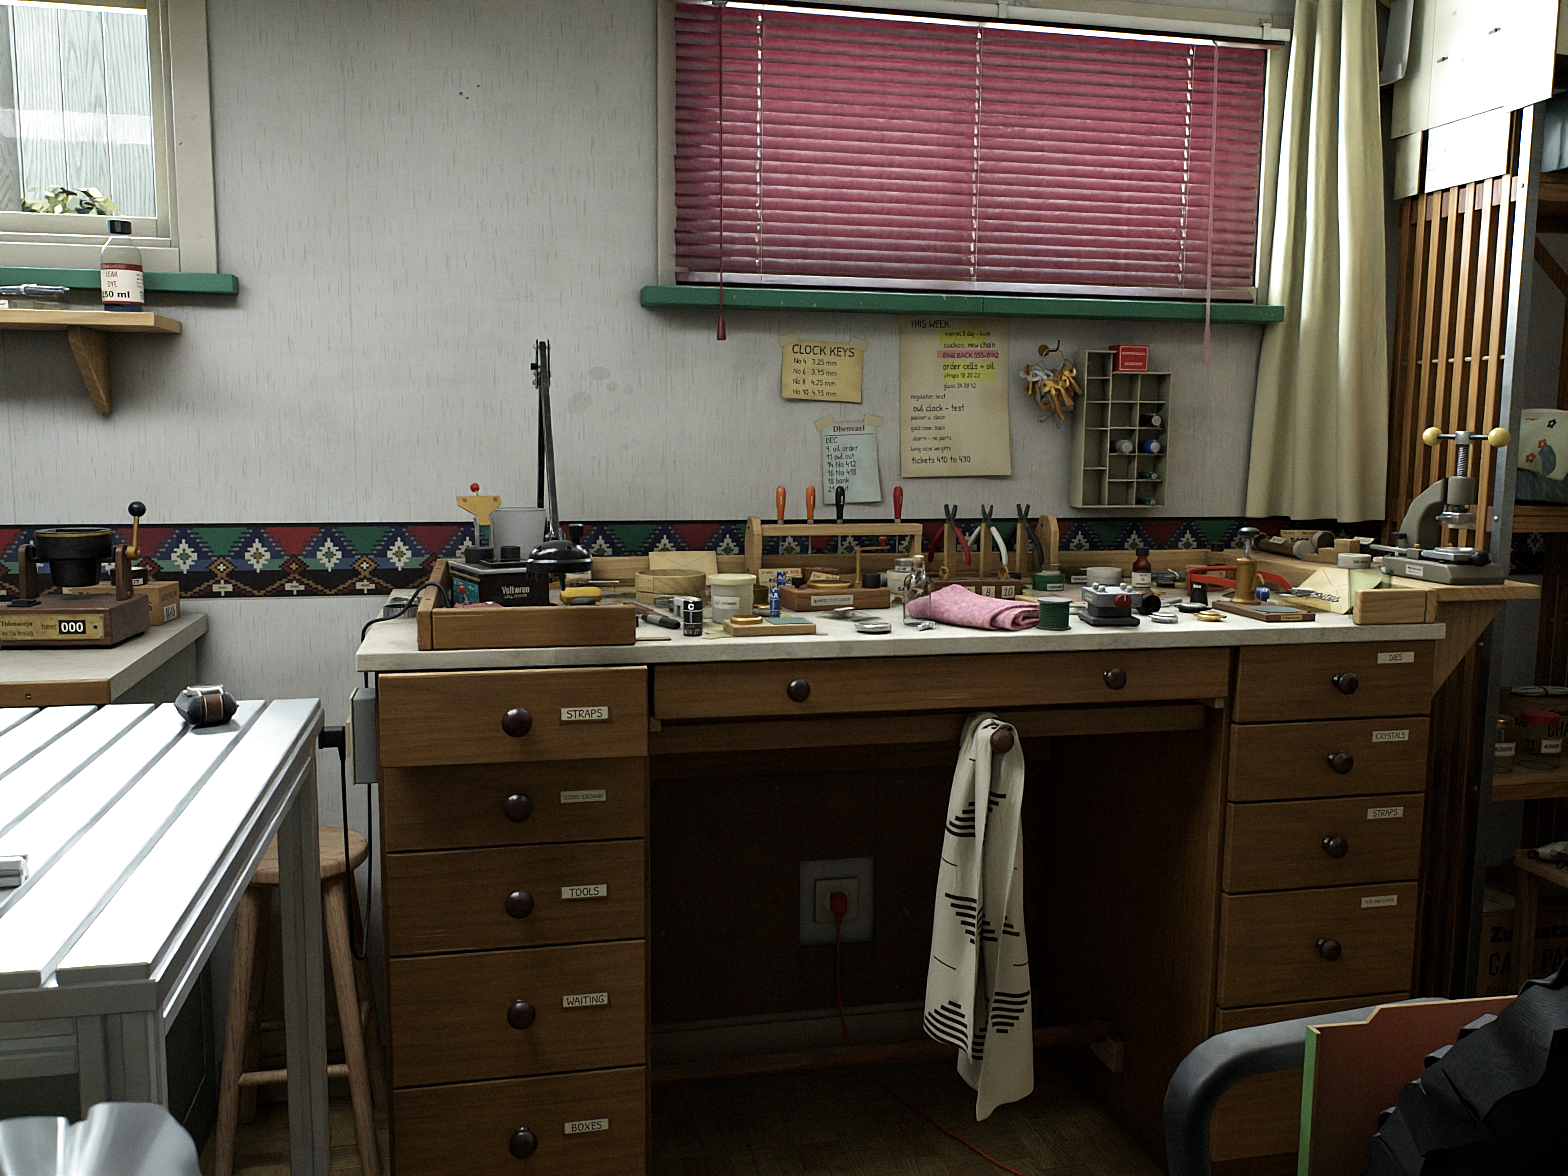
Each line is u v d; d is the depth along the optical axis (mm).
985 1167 2149
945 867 1866
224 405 2177
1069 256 2415
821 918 2511
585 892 1746
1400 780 2003
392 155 2186
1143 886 2194
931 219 2354
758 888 2466
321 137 2159
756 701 1767
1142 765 2190
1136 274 2452
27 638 1827
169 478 2172
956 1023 1883
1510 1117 837
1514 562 2763
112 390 2137
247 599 2222
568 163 2248
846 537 2438
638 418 2328
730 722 1831
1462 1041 836
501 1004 1740
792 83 2268
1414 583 2040
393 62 2168
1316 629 1931
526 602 1899
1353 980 2029
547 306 2270
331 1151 2178
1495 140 2230
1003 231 2382
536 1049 1758
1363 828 1999
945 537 2375
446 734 1641
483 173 2220
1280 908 1984
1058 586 2319
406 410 2241
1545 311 2704
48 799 1158
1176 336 2532
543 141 2235
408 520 2264
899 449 2439
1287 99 2476
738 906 2462
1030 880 2588
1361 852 2003
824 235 2312
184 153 2107
